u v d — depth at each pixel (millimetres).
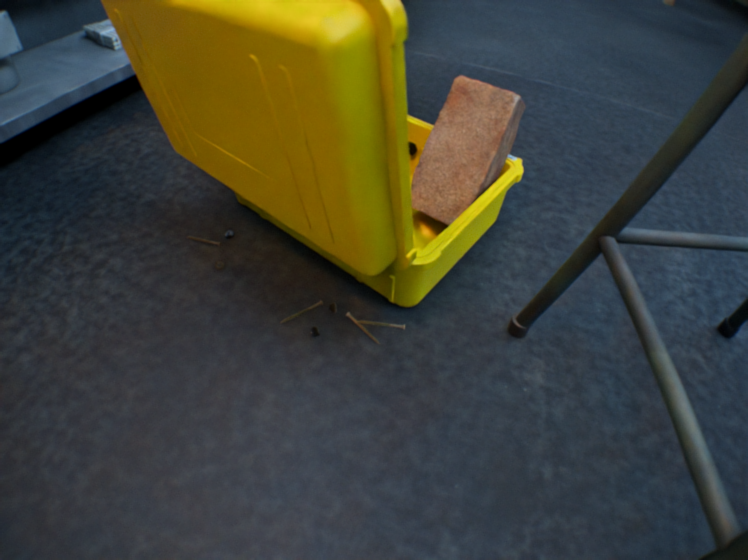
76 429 387
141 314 510
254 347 496
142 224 635
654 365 288
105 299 519
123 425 400
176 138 511
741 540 185
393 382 480
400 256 427
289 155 348
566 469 414
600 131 1032
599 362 520
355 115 276
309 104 280
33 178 698
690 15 2923
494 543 356
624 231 396
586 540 359
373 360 500
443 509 378
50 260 556
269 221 668
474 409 462
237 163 435
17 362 430
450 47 1415
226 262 594
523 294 599
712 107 275
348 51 242
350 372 485
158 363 462
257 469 389
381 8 235
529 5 2152
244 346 495
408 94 1079
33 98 695
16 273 529
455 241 523
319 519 361
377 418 445
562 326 561
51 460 358
